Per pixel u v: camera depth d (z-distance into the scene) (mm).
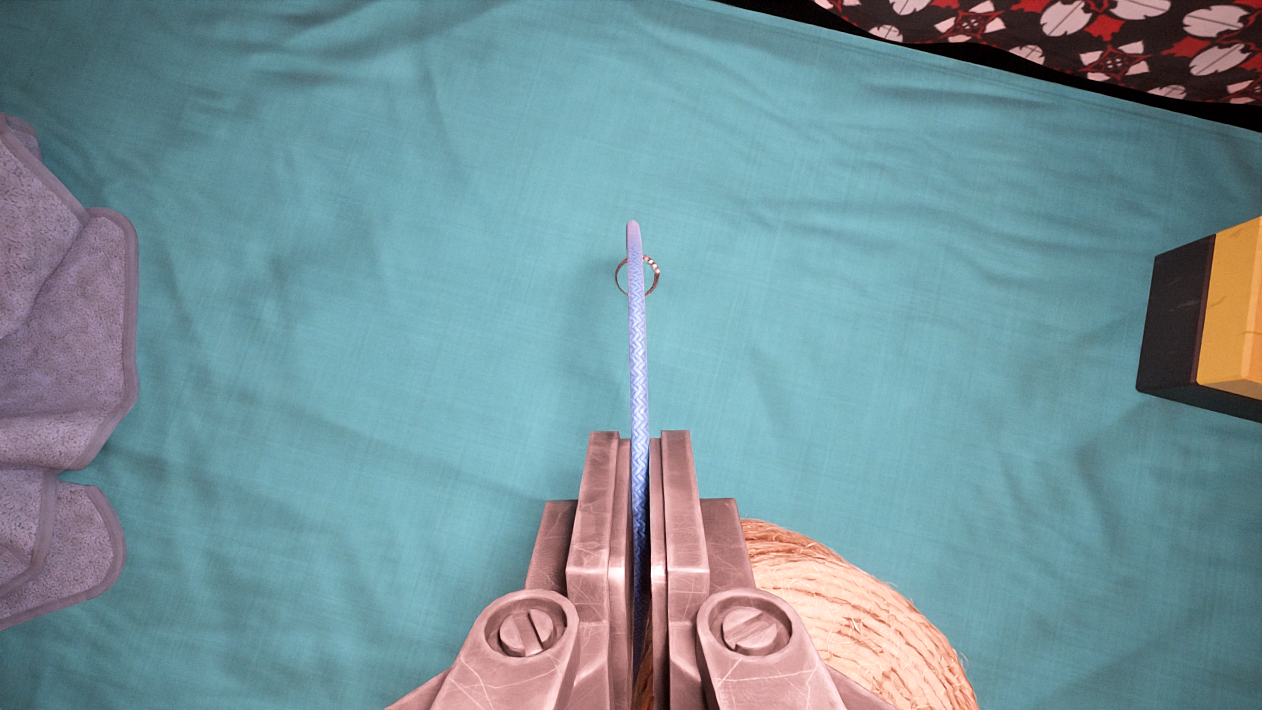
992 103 315
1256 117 1183
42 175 280
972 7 295
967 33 313
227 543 284
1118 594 281
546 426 292
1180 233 305
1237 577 282
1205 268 271
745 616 73
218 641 278
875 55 319
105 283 299
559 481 288
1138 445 291
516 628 72
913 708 158
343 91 316
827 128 313
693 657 74
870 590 165
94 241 302
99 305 298
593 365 296
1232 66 289
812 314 299
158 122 314
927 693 157
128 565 283
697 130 313
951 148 312
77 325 296
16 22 322
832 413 293
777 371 296
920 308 300
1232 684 275
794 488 288
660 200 308
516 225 306
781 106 315
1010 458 290
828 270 303
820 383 295
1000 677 276
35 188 280
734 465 289
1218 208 307
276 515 286
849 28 1209
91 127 313
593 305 300
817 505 287
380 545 284
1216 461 289
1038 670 276
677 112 314
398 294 301
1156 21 275
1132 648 278
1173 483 288
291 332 298
